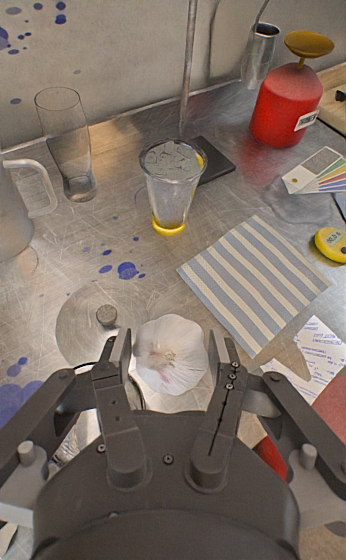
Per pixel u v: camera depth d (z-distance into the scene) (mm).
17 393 370
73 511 90
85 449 109
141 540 61
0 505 99
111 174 581
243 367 152
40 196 540
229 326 430
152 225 521
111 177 576
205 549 60
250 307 449
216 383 163
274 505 92
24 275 455
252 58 365
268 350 419
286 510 91
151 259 485
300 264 496
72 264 471
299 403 130
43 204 531
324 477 106
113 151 616
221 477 95
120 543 61
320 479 107
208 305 445
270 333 430
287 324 441
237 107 731
